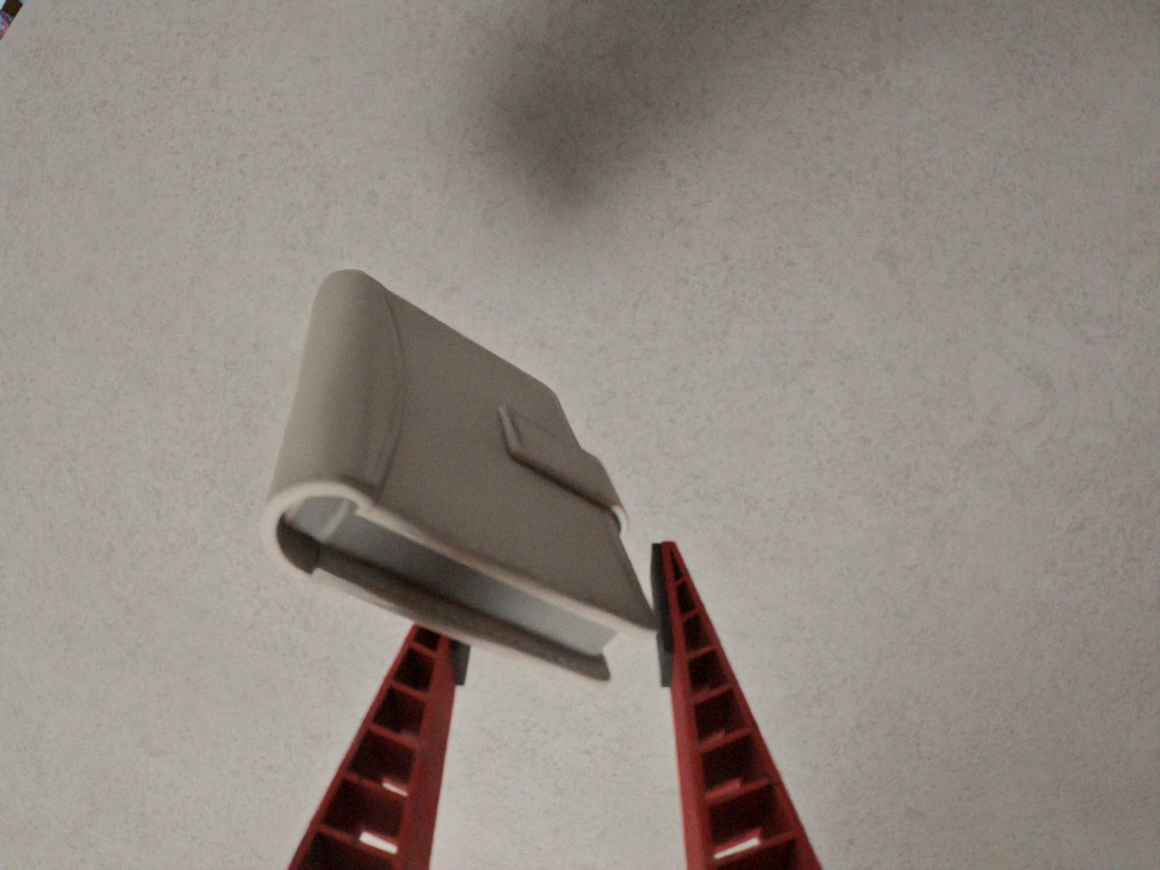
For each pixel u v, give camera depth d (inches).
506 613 5.67
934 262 11.29
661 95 11.24
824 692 12.20
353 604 12.49
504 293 11.74
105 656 12.95
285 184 11.73
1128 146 10.83
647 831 12.70
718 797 4.18
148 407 12.31
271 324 12.01
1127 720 11.97
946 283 11.31
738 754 4.68
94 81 11.70
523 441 6.78
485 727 12.62
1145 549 11.59
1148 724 11.96
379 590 4.91
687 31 11.10
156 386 12.26
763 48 11.06
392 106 11.49
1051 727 12.06
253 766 13.02
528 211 11.57
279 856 13.24
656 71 11.20
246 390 12.17
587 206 11.51
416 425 5.85
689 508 11.97
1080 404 11.39
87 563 12.75
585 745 12.55
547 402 8.58
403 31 11.34
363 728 4.65
